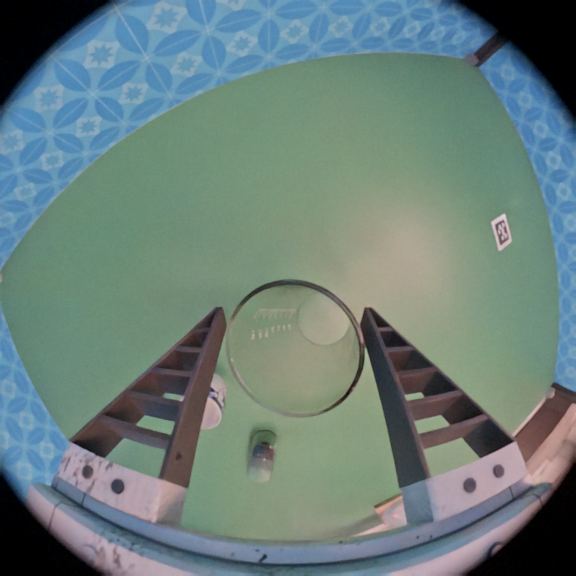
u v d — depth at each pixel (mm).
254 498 350
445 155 292
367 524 390
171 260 291
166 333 302
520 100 225
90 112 173
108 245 282
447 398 55
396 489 372
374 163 290
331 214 296
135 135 263
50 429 288
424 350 327
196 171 279
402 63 265
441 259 311
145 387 66
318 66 264
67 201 266
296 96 271
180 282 295
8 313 276
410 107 279
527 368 362
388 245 304
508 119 284
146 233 284
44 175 202
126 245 284
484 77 268
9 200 173
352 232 300
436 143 289
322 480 350
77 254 279
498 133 289
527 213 313
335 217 296
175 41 145
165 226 285
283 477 344
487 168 297
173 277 294
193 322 302
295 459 339
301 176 288
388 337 87
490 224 310
